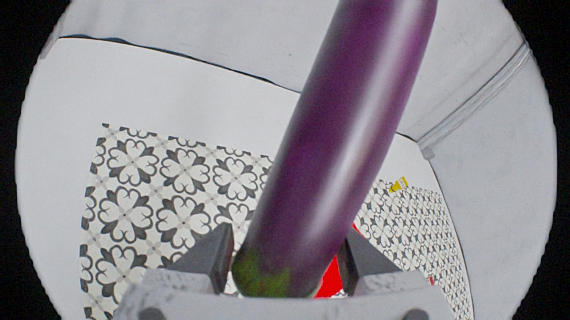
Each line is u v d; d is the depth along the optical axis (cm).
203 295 5.0
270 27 51.3
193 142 42.6
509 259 58.0
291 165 8.6
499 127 70.5
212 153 43.6
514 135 64.1
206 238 9.2
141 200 32.8
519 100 61.7
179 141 41.2
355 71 8.5
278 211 8.3
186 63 51.5
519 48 54.1
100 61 39.1
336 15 9.7
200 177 40.0
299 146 8.6
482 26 51.2
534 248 47.8
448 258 68.4
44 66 29.1
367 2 8.8
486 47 57.1
